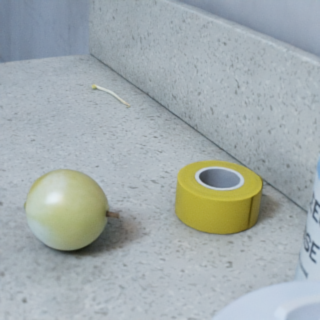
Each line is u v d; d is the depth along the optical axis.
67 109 0.522
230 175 0.371
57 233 0.301
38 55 0.972
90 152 0.442
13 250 0.318
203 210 0.342
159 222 0.356
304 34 0.375
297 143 0.372
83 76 0.612
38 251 0.320
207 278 0.306
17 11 1.069
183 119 0.506
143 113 0.522
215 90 0.452
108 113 0.518
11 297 0.281
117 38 0.609
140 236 0.340
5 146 0.443
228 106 0.439
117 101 0.547
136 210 0.367
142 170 0.419
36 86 0.576
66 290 0.290
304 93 0.358
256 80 0.402
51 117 0.502
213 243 0.338
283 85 0.376
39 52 0.964
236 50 0.418
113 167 0.421
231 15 0.448
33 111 0.513
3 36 1.212
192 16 0.465
